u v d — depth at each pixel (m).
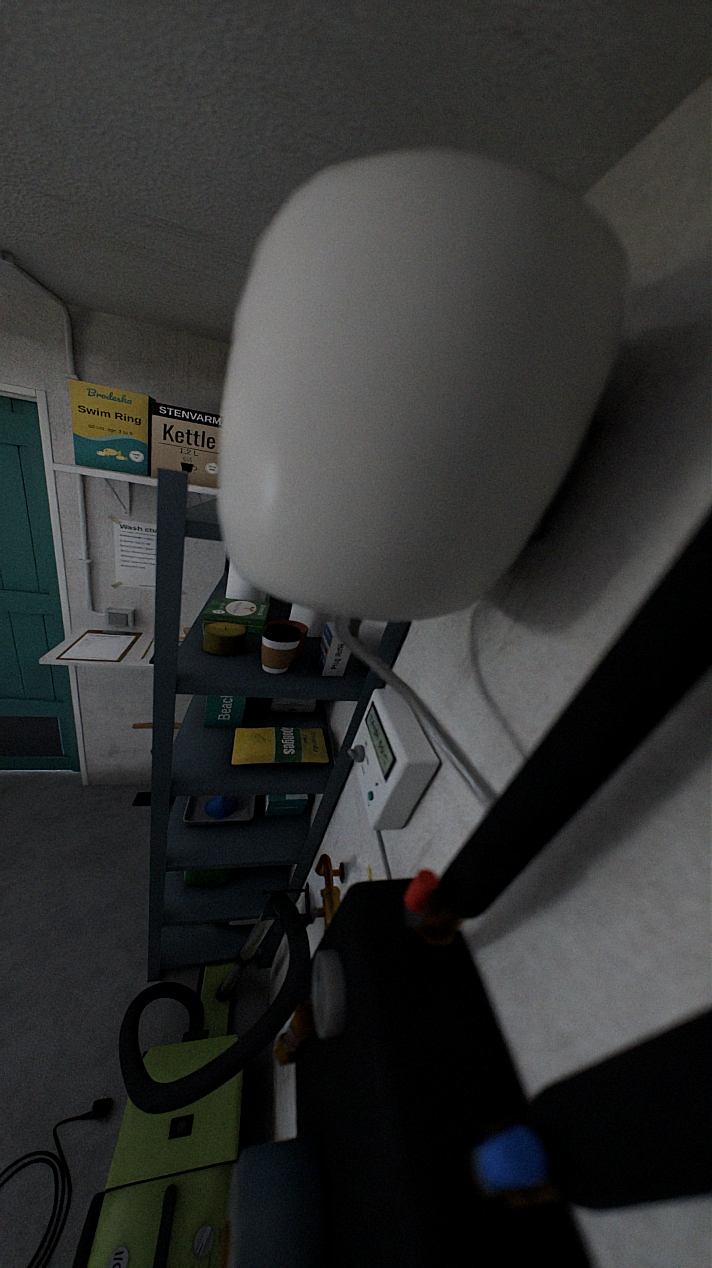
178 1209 0.734
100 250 0.643
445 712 0.456
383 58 0.284
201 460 0.983
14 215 0.583
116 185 0.475
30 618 1.429
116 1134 0.905
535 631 0.333
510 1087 0.262
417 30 0.264
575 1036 0.238
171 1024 1.096
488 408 0.191
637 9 0.234
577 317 0.185
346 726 0.867
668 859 0.205
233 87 0.326
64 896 1.355
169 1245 0.697
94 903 1.350
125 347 0.988
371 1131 0.252
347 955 0.345
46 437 1.062
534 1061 0.262
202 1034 0.981
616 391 0.292
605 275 0.184
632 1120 0.139
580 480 0.312
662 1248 0.180
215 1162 0.789
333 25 0.269
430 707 0.495
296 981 0.621
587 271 0.178
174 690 0.601
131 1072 0.726
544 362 0.188
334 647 0.672
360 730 0.605
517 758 0.328
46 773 1.833
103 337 0.971
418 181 0.159
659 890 0.207
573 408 0.215
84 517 1.177
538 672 0.321
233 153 0.395
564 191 0.166
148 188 0.470
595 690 0.184
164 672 0.580
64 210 0.547
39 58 0.331
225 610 0.836
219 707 0.889
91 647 1.250
